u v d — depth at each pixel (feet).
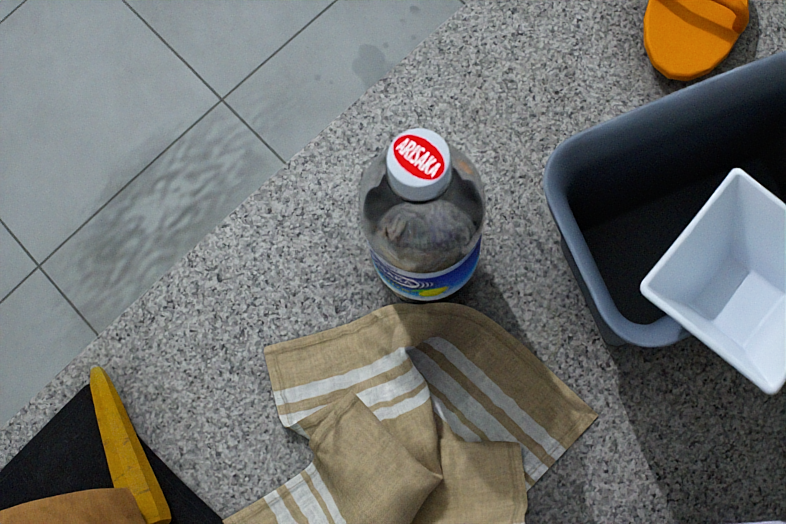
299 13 5.900
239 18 5.912
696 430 2.362
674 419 2.370
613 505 2.333
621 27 2.600
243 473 2.390
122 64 5.883
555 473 2.356
